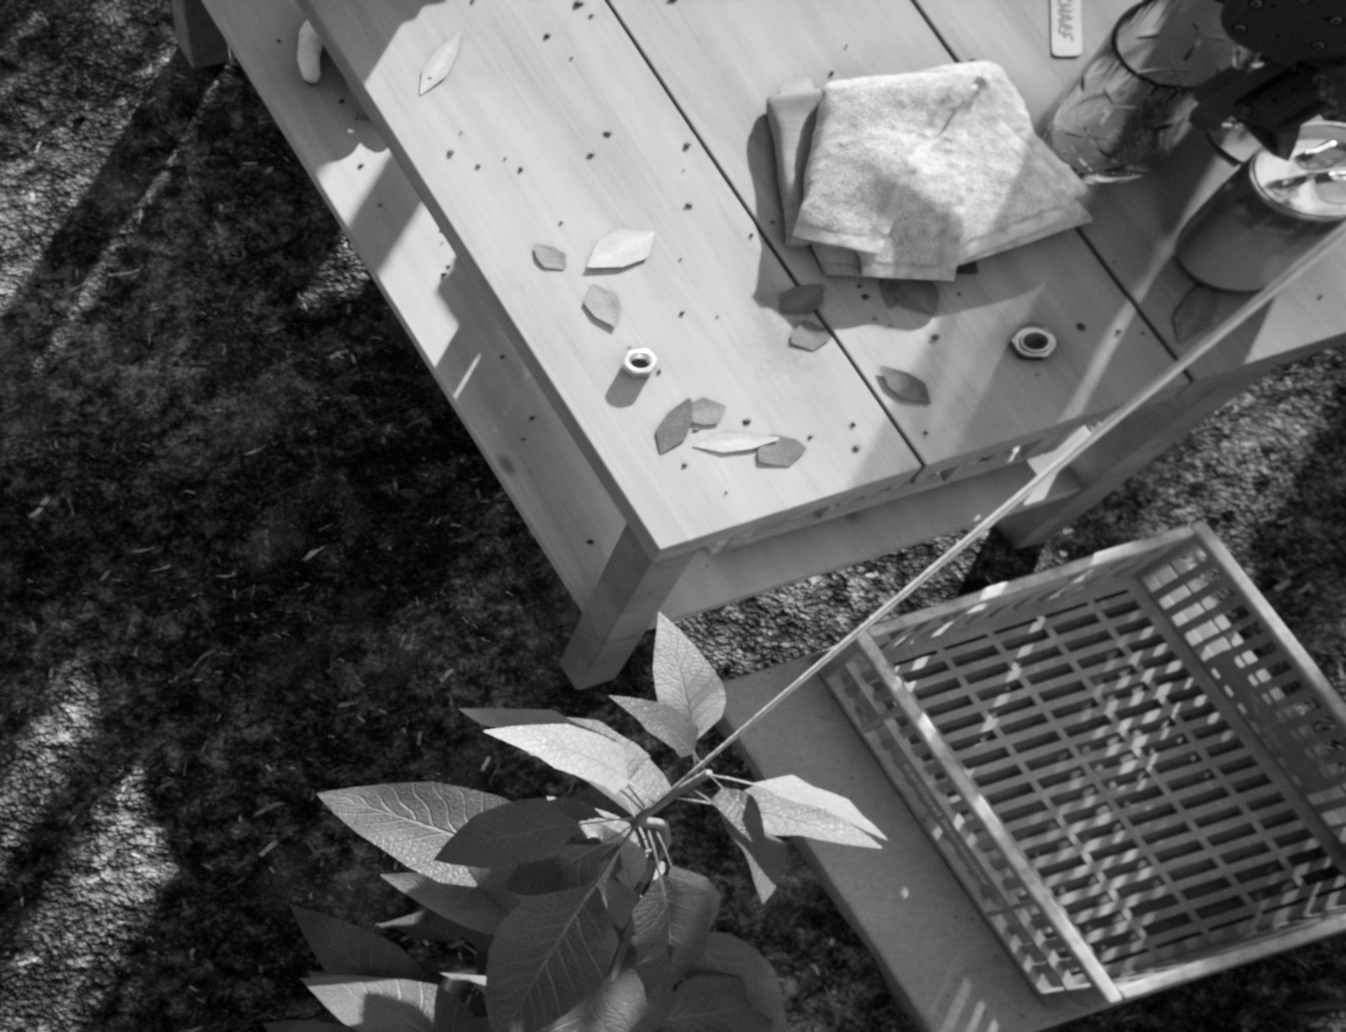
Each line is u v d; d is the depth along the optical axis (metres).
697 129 1.507
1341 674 2.176
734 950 1.386
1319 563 2.212
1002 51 1.522
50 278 2.244
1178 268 1.470
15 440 2.181
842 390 1.445
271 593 2.137
